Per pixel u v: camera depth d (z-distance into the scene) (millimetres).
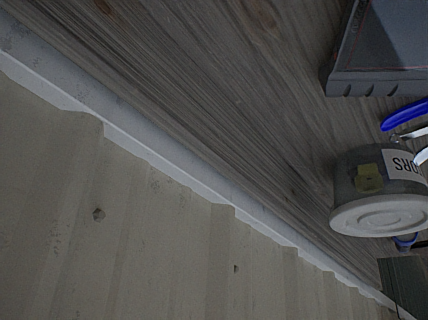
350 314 869
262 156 472
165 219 354
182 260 356
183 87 339
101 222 284
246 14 318
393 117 432
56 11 226
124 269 289
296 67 373
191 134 330
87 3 252
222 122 393
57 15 225
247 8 312
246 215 474
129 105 318
